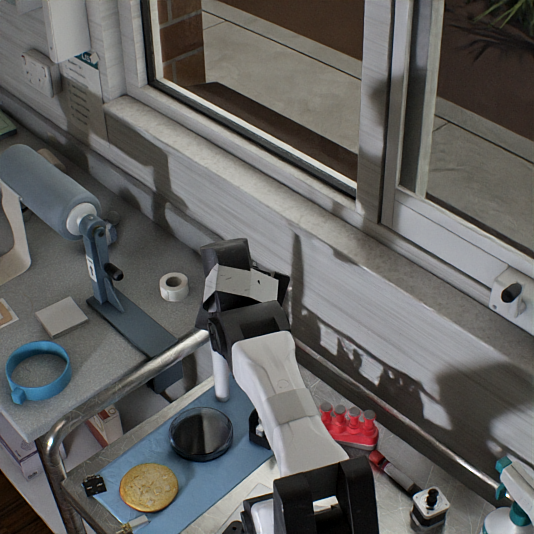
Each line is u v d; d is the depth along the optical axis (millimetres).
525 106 997
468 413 1270
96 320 1502
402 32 1084
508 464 1016
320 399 1383
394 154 1204
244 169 1464
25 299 1546
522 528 1018
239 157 1491
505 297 1040
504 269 1143
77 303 1537
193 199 1594
